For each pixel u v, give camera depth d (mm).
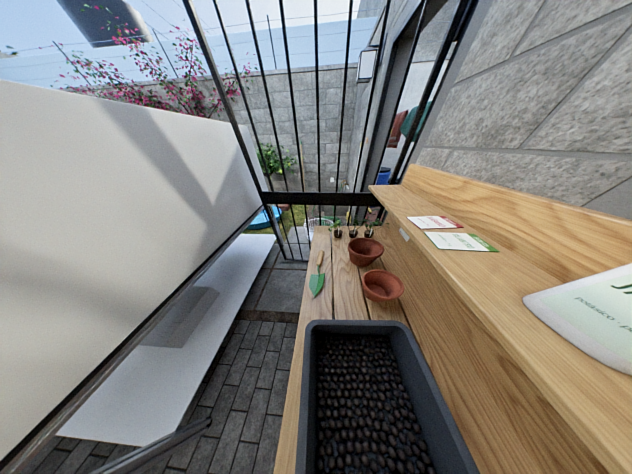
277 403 789
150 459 488
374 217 2626
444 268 259
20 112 261
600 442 110
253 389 838
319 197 977
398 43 913
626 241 179
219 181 751
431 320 457
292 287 1415
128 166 405
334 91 2069
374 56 1070
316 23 471
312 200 1004
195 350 842
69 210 312
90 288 342
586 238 207
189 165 585
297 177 3107
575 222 216
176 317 879
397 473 244
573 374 140
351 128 2387
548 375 140
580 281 156
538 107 271
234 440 695
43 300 285
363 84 1677
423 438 275
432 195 511
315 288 565
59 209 300
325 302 521
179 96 2158
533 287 220
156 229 474
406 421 287
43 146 283
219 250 780
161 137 484
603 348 141
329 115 2277
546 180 259
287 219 2681
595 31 214
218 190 745
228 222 826
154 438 591
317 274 632
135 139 419
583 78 225
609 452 106
